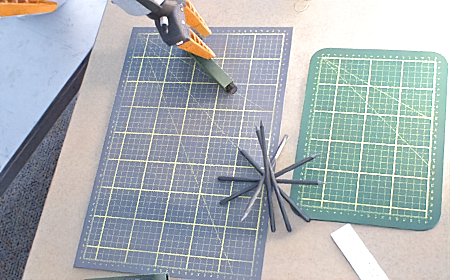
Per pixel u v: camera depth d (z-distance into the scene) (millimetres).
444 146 930
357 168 945
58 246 1001
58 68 1339
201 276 927
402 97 977
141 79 1099
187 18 1024
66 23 1387
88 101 1107
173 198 990
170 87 1078
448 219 887
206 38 1105
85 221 1006
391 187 921
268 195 932
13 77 1355
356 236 903
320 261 901
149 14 926
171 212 980
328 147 969
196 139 1025
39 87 1328
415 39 1018
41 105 1307
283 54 1057
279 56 1057
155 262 951
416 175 921
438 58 992
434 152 929
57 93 1312
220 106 1041
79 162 1059
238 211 957
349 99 996
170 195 993
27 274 993
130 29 1155
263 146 936
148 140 1044
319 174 954
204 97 1055
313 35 1064
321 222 925
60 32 1380
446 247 872
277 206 950
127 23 1162
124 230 985
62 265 986
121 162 1037
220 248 938
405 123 958
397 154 940
